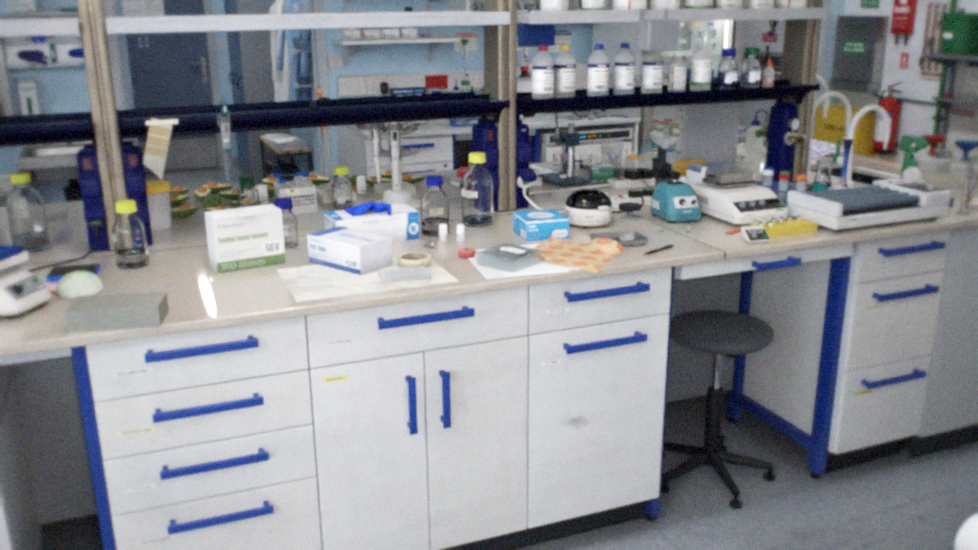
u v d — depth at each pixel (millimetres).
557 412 2560
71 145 4922
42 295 2147
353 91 5438
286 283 2326
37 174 4653
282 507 2318
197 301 2194
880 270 2883
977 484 3063
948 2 5840
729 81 3218
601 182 3543
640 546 2742
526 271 2403
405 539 2486
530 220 2685
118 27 2397
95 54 2491
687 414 3606
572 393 2562
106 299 2058
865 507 2935
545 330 2470
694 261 2546
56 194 5026
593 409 2605
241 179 2984
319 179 3519
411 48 5554
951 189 3373
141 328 2021
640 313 2574
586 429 2616
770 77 3315
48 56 4758
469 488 2519
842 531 2805
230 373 2168
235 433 2215
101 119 2532
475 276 2370
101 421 2083
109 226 2618
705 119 3635
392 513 2447
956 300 3057
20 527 2263
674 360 3345
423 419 2403
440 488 2483
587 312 2505
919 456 3255
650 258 2517
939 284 3004
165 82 8598
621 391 2625
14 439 2352
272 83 8002
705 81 3179
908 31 6131
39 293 2141
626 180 3434
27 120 2516
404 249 2631
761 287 3308
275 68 7579
